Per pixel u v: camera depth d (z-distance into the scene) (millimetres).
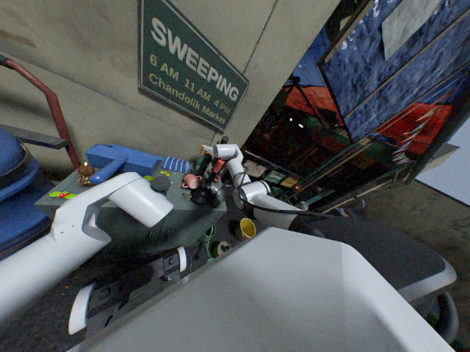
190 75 458
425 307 97
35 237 433
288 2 389
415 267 95
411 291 82
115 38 358
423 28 484
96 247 160
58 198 332
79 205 152
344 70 535
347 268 59
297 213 208
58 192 335
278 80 559
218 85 506
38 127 470
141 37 362
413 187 3157
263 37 437
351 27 420
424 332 51
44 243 133
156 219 210
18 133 377
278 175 1181
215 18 376
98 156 412
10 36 314
